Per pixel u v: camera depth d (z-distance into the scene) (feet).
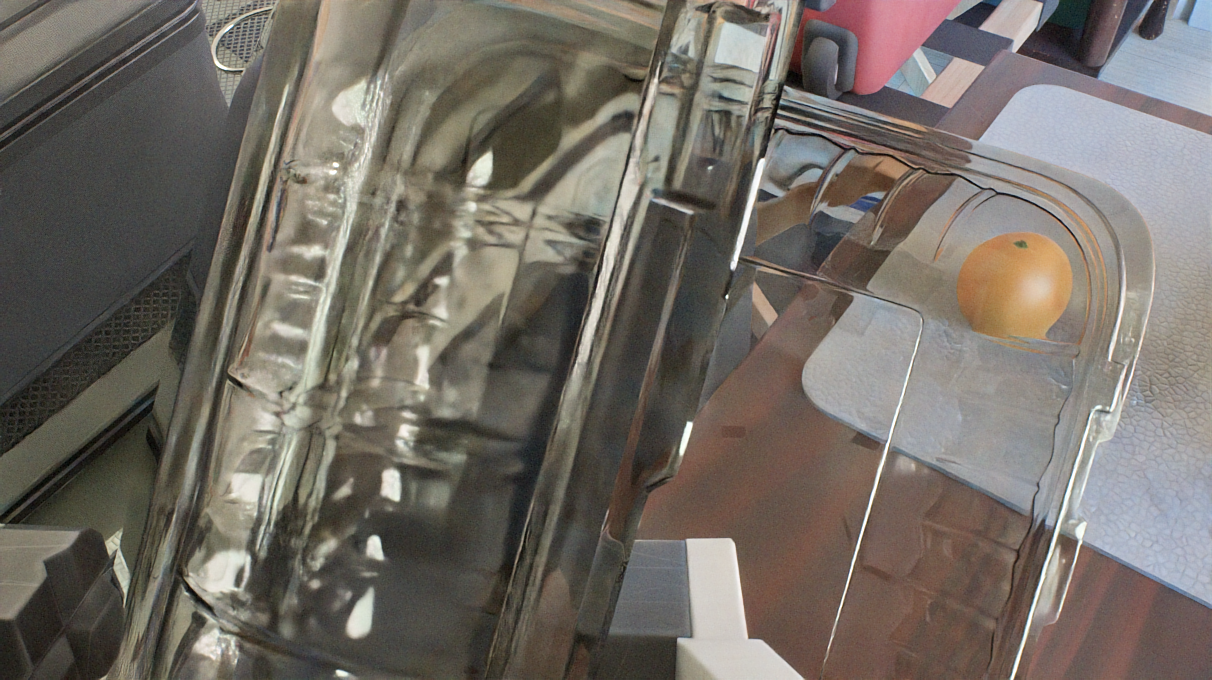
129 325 1.715
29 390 1.557
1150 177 1.760
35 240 1.454
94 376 1.649
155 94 1.522
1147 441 1.423
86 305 1.573
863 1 2.546
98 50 1.399
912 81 4.457
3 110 1.320
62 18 1.426
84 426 1.508
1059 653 1.251
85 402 1.536
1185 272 1.617
